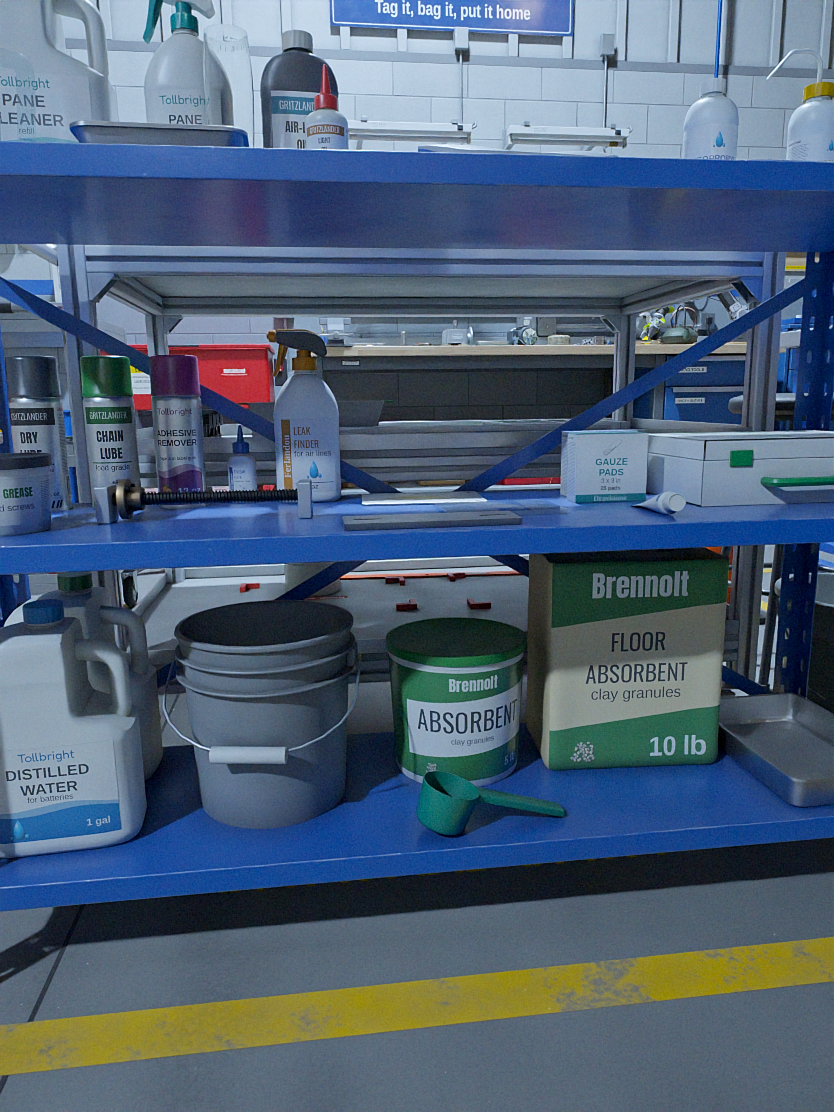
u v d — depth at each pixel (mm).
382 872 939
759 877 1118
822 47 4518
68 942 1003
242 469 1110
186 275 1222
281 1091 783
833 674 1410
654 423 1836
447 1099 772
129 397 1072
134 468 1085
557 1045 834
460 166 800
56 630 923
